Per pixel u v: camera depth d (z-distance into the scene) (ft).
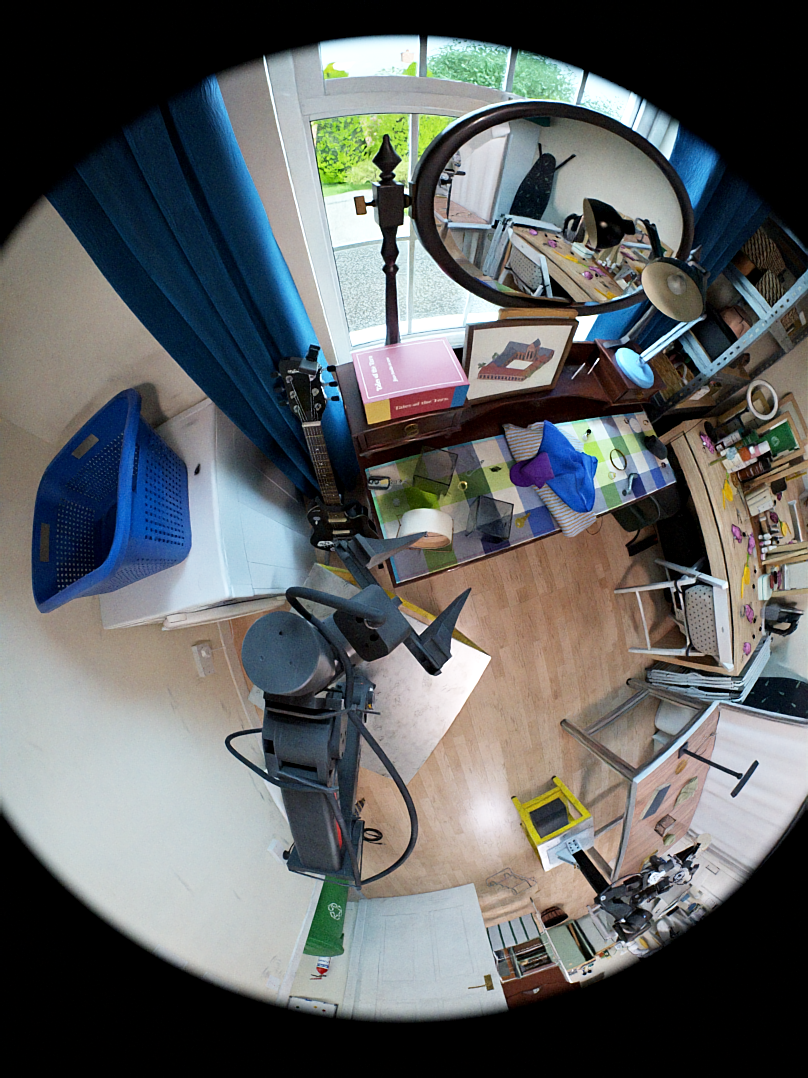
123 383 1.436
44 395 0.832
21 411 0.683
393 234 0.814
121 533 0.957
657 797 1.472
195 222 0.523
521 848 3.231
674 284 0.678
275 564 2.784
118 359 1.203
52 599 0.851
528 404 2.286
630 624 4.294
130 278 0.574
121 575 1.291
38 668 0.730
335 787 0.556
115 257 0.394
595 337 2.337
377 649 0.597
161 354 1.451
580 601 4.413
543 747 3.869
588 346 1.991
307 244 1.377
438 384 1.491
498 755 3.875
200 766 2.181
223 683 3.576
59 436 1.295
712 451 2.318
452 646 1.933
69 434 1.388
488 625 4.365
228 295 1.057
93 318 0.737
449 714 1.827
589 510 2.006
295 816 0.557
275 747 0.580
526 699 4.092
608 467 2.174
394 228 0.778
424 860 3.255
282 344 1.582
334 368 1.623
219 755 2.635
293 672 0.546
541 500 2.107
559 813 2.821
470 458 2.169
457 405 1.700
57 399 0.989
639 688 3.639
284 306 1.324
